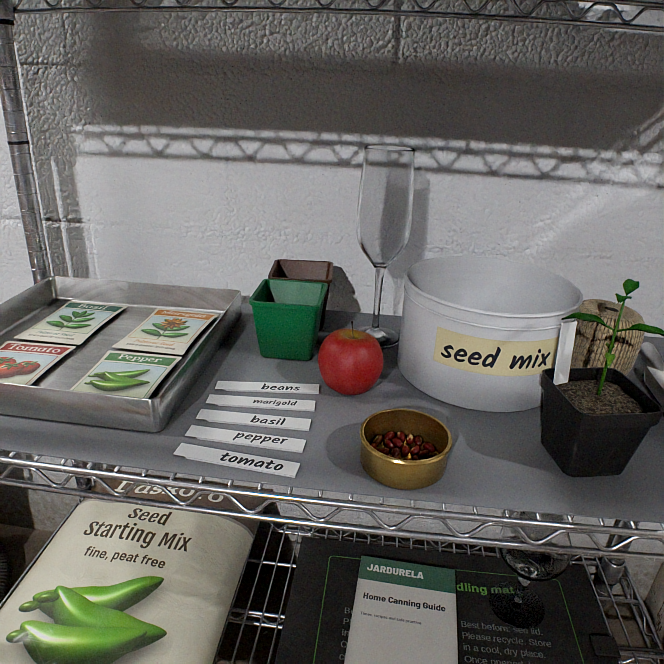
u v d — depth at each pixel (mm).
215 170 672
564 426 400
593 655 657
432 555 805
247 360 565
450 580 752
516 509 375
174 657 572
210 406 482
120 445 425
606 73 574
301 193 671
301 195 672
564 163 619
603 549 374
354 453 428
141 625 594
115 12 607
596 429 379
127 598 617
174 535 717
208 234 709
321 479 398
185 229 709
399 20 579
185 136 659
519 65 582
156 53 621
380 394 513
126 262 740
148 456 414
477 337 462
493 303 617
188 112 646
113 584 640
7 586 852
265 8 563
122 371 517
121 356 547
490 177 636
